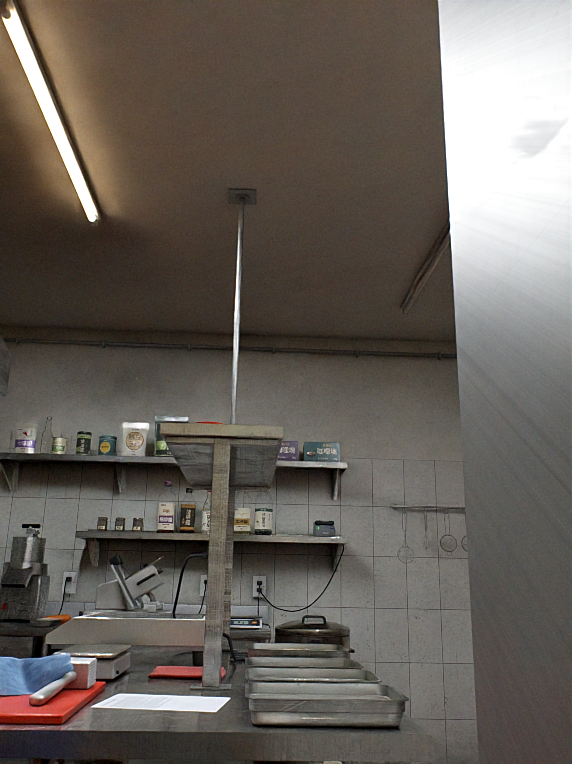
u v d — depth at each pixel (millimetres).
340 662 1781
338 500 4279
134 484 4241
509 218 170
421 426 4440
